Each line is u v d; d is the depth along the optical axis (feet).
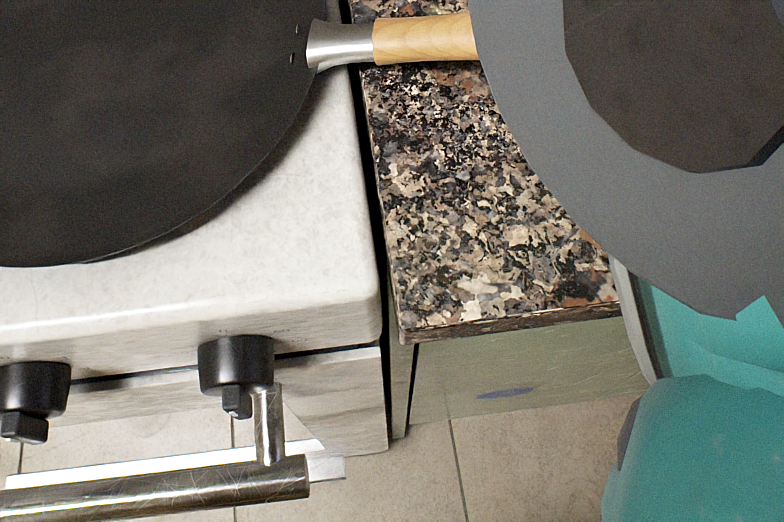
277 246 1.061
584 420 3.436
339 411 1.799
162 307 1.026
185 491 1.270
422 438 3.453
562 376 2.366
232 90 1.172
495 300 1.004
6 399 1.086
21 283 1.061
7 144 1.151
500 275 1.023
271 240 1.067
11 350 1.059
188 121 1.147
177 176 1.085
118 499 1.271
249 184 1.120
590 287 1.003
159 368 1.261
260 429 1.325
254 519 3.322
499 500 3.283
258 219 1.087
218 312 1.024
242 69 1.194
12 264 1.014
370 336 1.227
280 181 1.119
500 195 1.089
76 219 1.058
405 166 1.129
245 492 1.264
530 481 3.315
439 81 1.210
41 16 1.295
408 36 1.108
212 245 1.070
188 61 1.212
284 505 3.344
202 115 1.151
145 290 1.040
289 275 1.035
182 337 1.096
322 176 1.117
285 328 1.115
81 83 1.206
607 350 2.046
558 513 3.235
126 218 1.048
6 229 1.055
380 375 1.436
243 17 1.255
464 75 1.213
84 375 1.247
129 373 1.317
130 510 1.267
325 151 1.141
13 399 1.085
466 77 1.210
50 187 1.102
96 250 1.017
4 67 1.238
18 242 1.039
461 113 1.173
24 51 1.253
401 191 1.106
